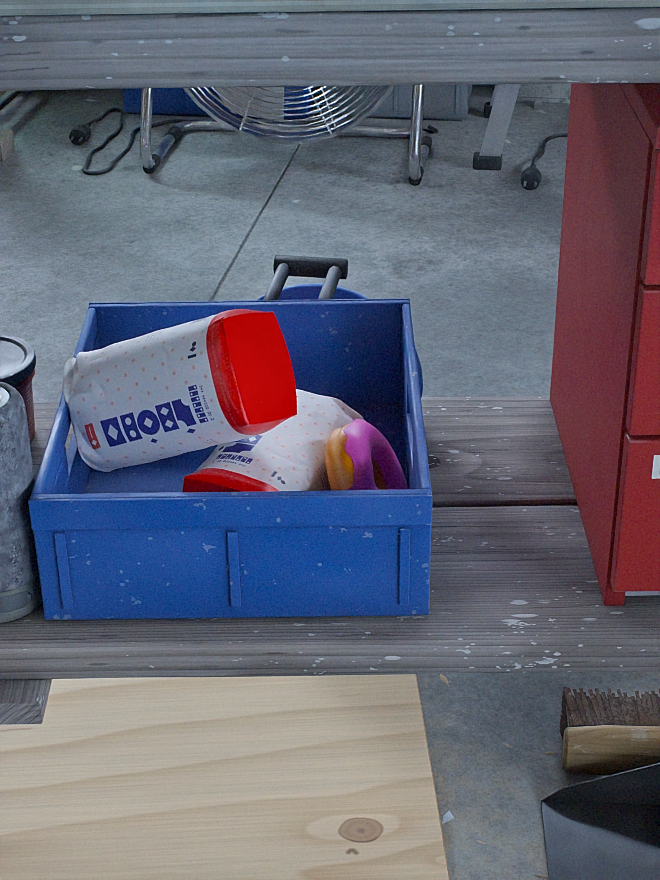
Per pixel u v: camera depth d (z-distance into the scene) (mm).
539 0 841
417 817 1445
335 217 2781
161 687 1614
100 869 1393
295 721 1565
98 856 1407
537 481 1378
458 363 2281
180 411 1208
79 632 1195
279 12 850
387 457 1278
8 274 2580
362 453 1227
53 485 1202
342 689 1607
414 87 2854
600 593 1230
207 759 1517
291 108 3013
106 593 1183
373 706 1583
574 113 1332
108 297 2497
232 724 1562
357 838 1422
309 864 1395
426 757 1516
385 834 1426
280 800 1466
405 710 1577
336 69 866
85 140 3122
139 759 1518
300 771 1501
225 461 1228
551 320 2403
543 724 1583
